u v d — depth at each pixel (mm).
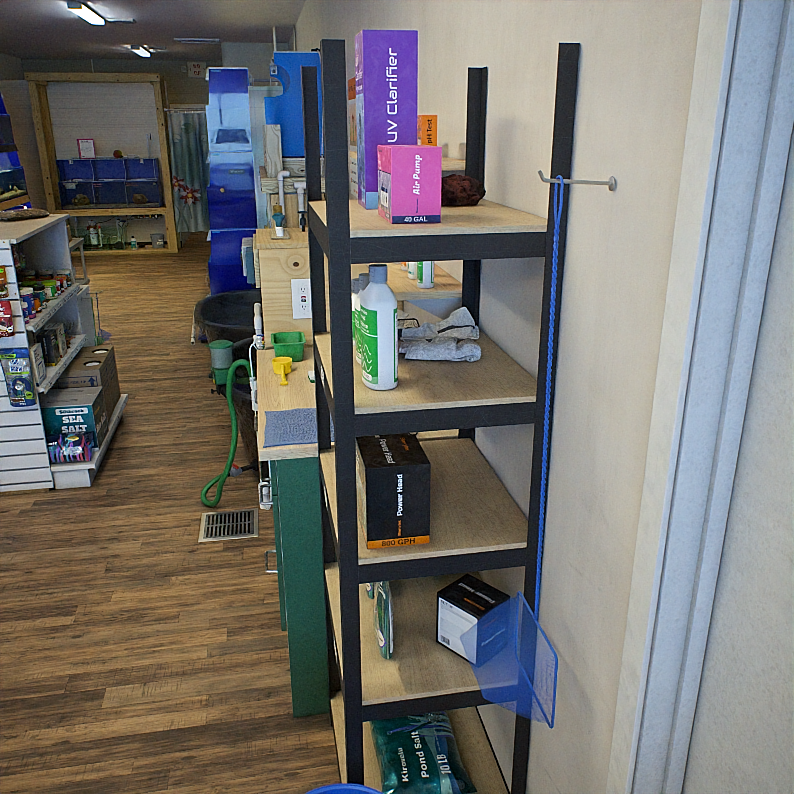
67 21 7775
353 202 1693
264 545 3202
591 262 1222
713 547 1039
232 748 2158
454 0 1918
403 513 1481
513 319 1626
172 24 8045
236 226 5918
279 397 2336
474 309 1905
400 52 1457
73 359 4223
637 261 1072
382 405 1364
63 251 4274
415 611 1870
